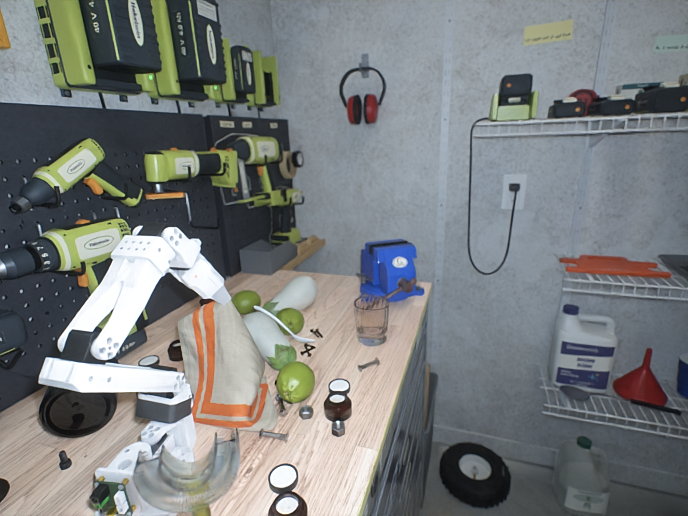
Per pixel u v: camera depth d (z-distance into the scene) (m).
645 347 1.279
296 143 1.464
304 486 0.451
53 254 0.601
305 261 1.613
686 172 1.099
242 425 0.521
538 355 1.407
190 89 0.916
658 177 1.125
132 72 0.744
